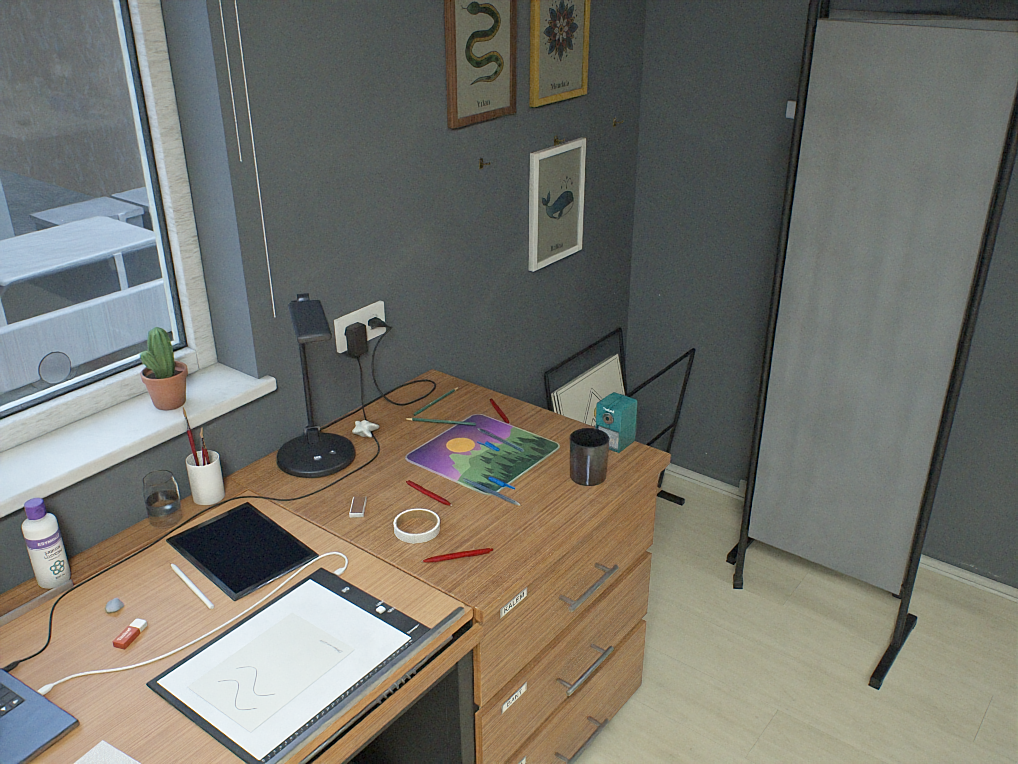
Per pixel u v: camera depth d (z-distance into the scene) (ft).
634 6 9.082
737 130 9.122
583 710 6.924
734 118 9.097
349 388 7.365
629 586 6.972
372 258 7.171
